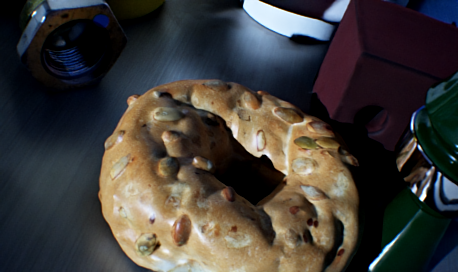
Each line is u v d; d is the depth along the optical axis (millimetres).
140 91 212
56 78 195
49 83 195
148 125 161
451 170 131
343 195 158
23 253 149
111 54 202
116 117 198
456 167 131
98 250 156
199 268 143
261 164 179
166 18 255
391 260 164
